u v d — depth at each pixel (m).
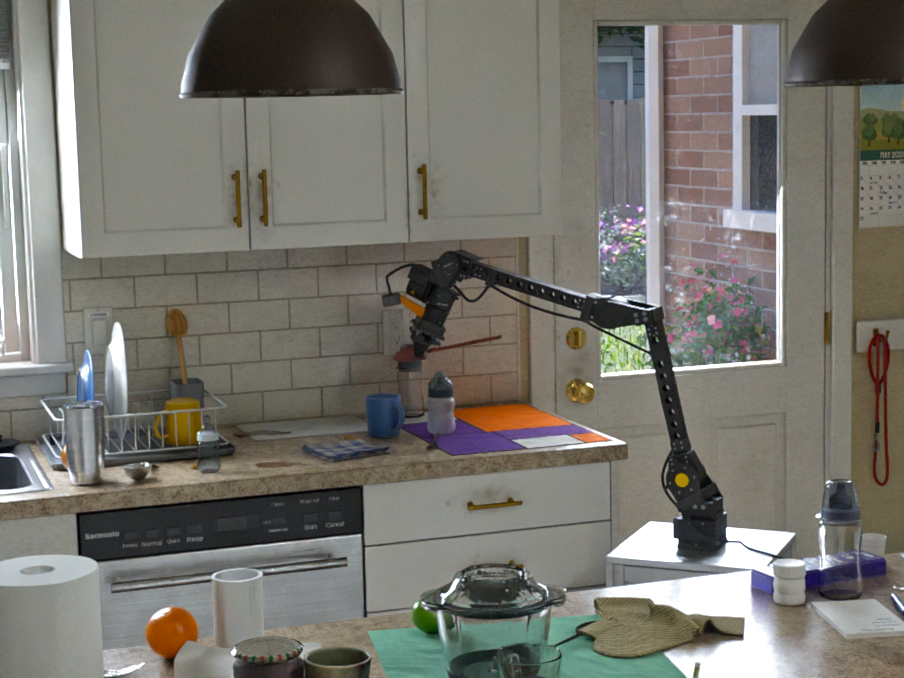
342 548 3.747
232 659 2.438
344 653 2.191
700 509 3.750
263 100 3.888
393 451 3.904
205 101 3.853
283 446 3.992
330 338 4.336
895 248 4.869
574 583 3.948
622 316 3.768
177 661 2.421
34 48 4.009
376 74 1.938
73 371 4.107
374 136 3.993
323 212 3.973
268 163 3.909
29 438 4.115
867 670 2.334
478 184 4.092
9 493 3.550
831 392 4.841
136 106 3.804
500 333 4.489
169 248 3.856
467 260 3.916
